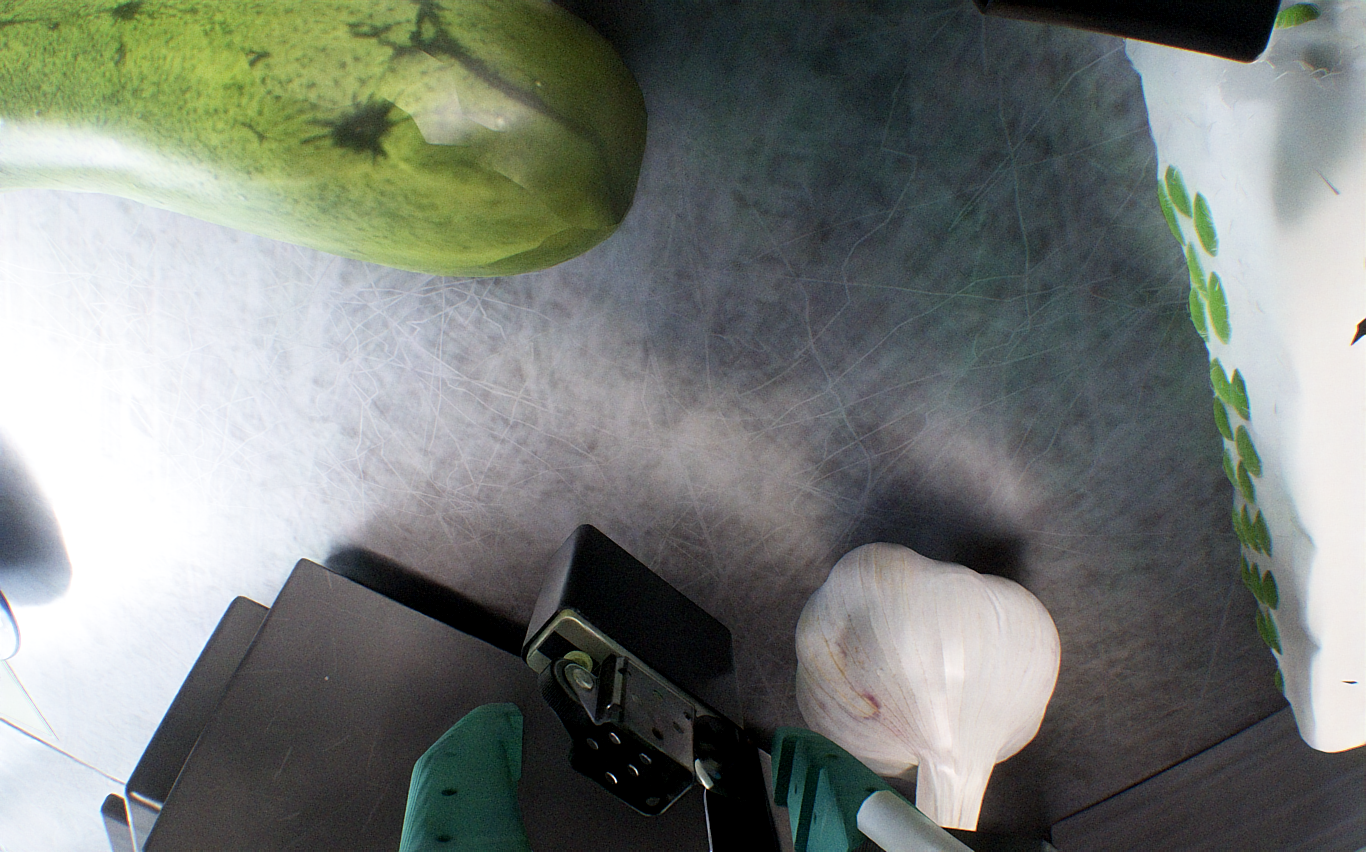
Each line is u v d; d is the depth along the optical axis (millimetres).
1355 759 180
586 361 176
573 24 105
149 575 273
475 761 107
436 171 101
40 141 113
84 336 199
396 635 234
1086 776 249
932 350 158
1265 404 103
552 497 206
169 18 99
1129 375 152
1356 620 114
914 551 181
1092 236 136
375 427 201
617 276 160
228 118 100
